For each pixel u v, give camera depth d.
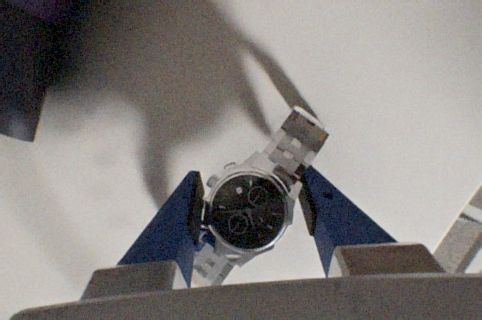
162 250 0.084
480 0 0.132
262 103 0.143
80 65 0.154
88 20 0.153
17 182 0.158
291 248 0.142
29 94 0.133
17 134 0.135
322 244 0.091
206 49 0.146
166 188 0.149
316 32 0.140
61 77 0.155
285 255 0.142
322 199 0.096
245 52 0.144
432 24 0.134
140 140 0.150
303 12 0.140
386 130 0.136
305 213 0.106
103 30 0.152
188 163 0.148
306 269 0.141
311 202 0.098
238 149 0.145
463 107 0.133
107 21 0.152
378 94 0.137
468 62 0.133
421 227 0.135
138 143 0.151
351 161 0.138
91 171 0.154
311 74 0.140
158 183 0.150
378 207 0.137
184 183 0.113
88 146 0.154
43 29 0.129
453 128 0.133
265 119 0.143
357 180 0.138
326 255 0.088
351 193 0.138
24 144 0.157
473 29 0.133
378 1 0.137
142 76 0.150
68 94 0.155
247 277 0.145
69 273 0.155
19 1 0.118
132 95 0.151
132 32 0.150
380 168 0.137
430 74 0.134
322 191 0.100
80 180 0.154
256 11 0.143
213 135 0.146
